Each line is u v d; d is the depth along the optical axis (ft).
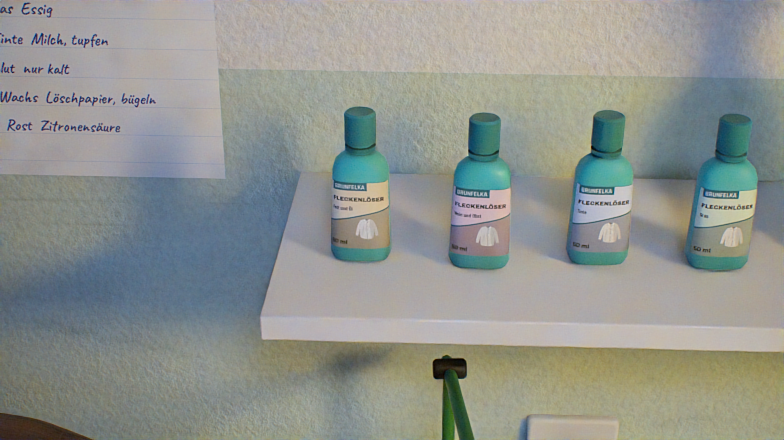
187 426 3.547
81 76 3.036
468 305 2.485
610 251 2.615
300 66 3.007
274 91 3.041
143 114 3.079
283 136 3.099
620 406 3.460
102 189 3.189
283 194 3.177
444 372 3.050
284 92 3.041
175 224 3.231
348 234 2.610
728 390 3.421
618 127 2.493
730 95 3.004
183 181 3.169
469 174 2.515
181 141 3.111
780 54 2.950
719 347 2.434
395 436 3.538
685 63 2.969
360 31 2.959
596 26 2.932
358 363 3.421
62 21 2.969
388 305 2.482
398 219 2.869
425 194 3.007
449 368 3.049
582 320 2.431
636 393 3.437
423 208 2.929
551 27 2.938
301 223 2.844
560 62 2.979
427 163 3.120
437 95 3.031
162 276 3.308
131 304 3.355
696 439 3.506
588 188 2.548
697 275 2.616
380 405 3.488
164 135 3.105
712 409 3.454
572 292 2.540
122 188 3.185
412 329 2.439
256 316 3.359
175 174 3.156
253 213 3.207
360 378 3.445
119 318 3.378
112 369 3.461
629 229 2.611
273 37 2.974
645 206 2.950
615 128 2.493
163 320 3.376
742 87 2.993
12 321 3.395
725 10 2.903
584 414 3.478
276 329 2.450
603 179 2.537
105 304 3.358
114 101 3.065
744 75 2.978
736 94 3.002
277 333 2.455
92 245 3.270
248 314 3.357
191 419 3.535
